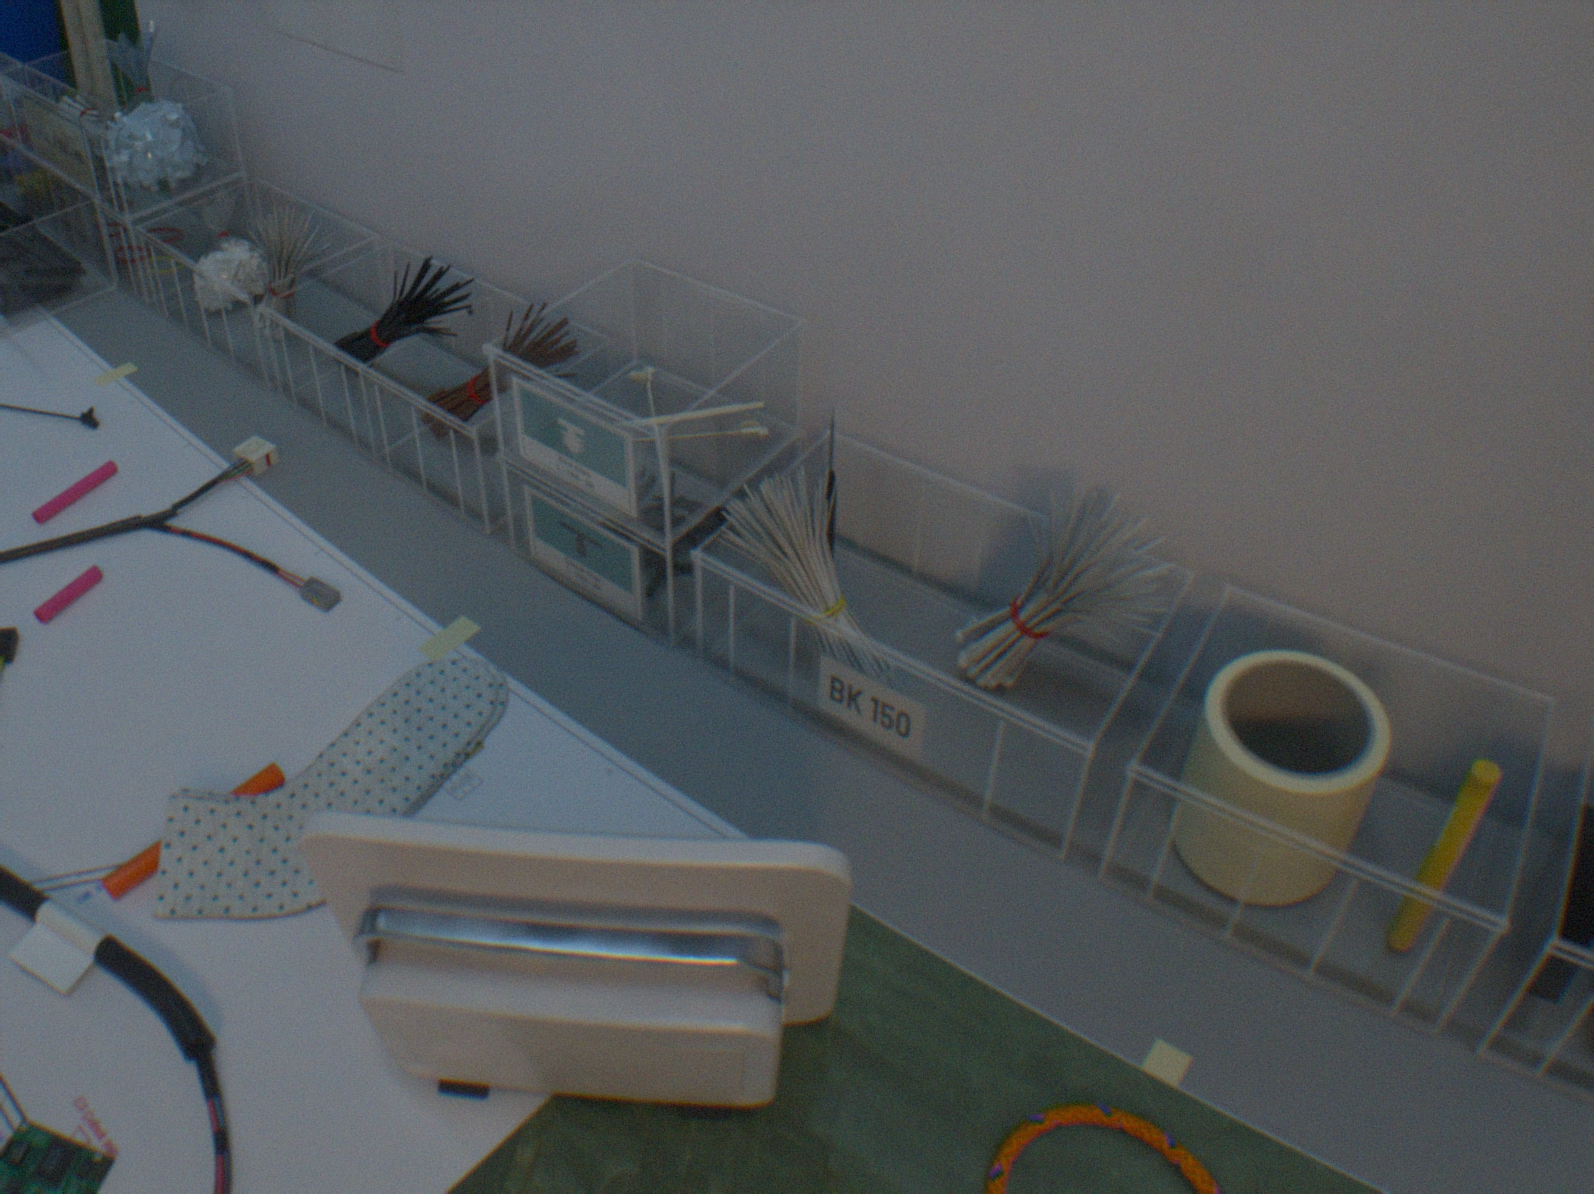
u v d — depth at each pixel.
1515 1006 0.390
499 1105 0.458
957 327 0.728
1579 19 0.432
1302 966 0.449
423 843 0.438
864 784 0.618
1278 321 0.571
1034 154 0.661
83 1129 0.446
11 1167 0.423
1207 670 0.640
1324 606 0.576
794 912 0.425
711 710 0.690
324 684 0.739
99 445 1.018
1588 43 0.431
